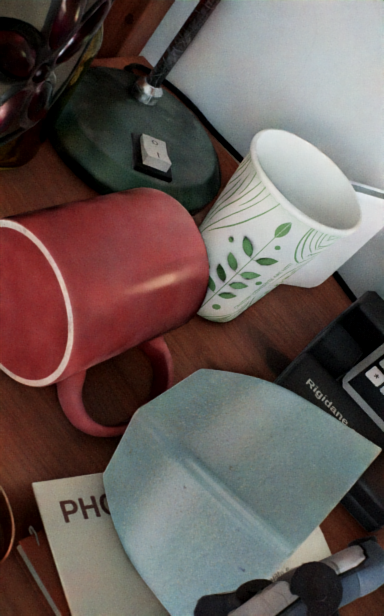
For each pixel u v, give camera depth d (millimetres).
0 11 138
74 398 349
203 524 283
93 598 304
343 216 446
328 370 468
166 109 550
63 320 322
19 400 359
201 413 309
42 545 310
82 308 319
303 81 577
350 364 462
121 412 391
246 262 430
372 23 530
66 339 323
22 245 328
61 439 360
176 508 291
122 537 323
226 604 207
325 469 300
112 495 327
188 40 504
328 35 553
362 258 593
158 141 507
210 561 286
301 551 384
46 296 326
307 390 441
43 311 330
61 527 317
